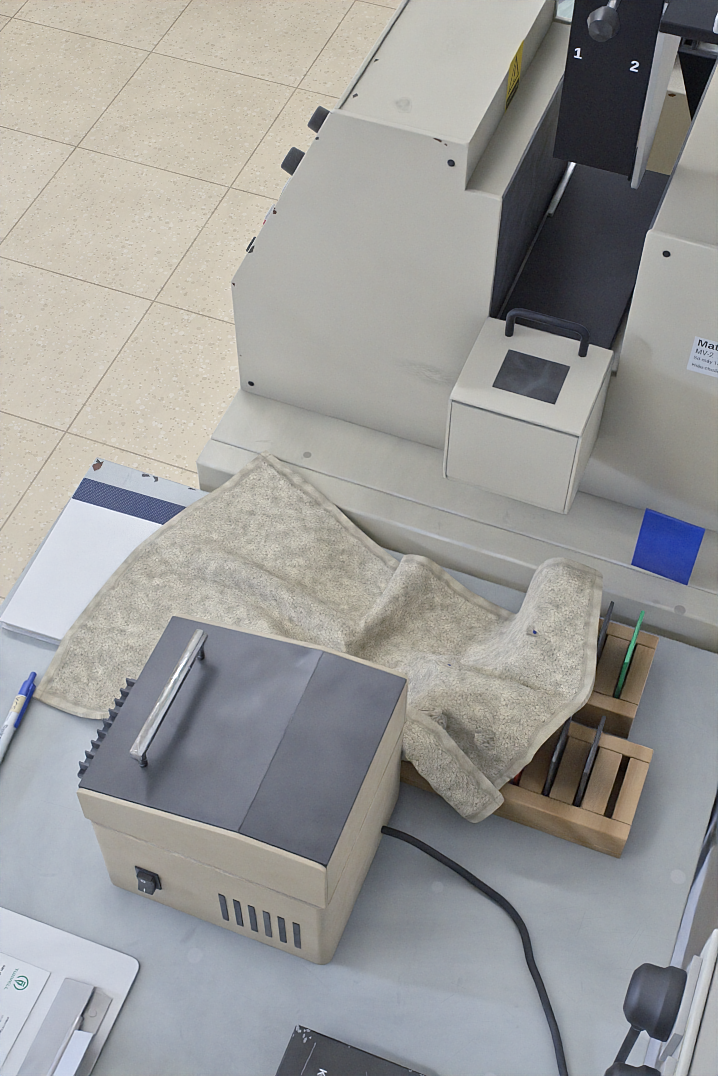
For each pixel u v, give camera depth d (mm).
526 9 1127
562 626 1093
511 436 1103
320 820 898
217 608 1183
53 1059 979
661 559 1198
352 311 1200
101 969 1022
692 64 1158
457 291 1137
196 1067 985
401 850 1079
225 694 961
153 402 2209
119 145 2571
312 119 1177
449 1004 1010
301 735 933
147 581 1204
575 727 1102
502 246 1109
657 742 1133
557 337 1129
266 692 957
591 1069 984
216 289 2355
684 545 1173
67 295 2347
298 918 959
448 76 1076
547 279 1191
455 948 1034
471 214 1071
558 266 1200
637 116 1009
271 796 907
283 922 974
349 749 927
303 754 925
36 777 1114
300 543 1226
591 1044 994
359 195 1098
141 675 983
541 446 1099
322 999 1012
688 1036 694
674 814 1096
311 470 1283
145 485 1285
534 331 1133
